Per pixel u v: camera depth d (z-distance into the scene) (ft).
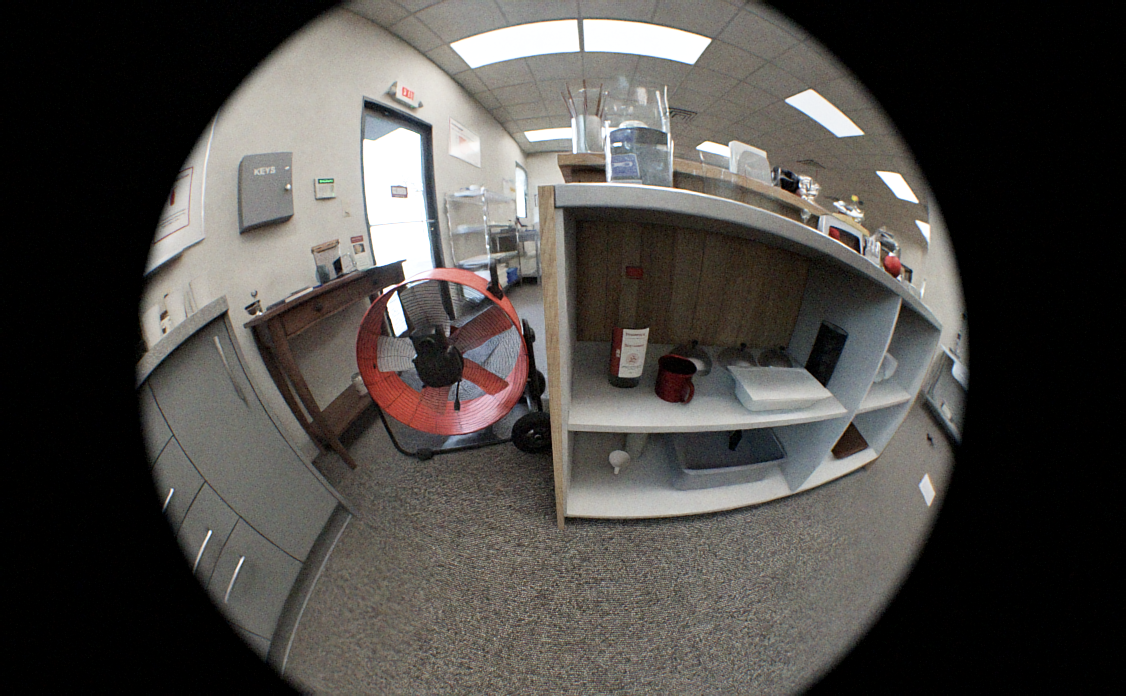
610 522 2.304
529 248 18.784
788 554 1.337
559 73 5.096
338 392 3.585
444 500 2.562
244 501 0.673
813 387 1.272
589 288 2.247
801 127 3.429
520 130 10.752
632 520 2.291
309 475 1.530
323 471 2.623
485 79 5.073
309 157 1.818
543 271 0.962
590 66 4.539
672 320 2.281
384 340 2.692
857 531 0.917
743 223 0.713
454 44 2.636
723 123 6.631
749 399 1.393
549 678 0.865
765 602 1.000
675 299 2.167
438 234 6.693
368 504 2.333
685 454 2.559
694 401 1.606
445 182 6.372
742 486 2.020
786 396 1.241
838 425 1.243
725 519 2.042
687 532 2.035
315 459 2.789
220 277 0.994
